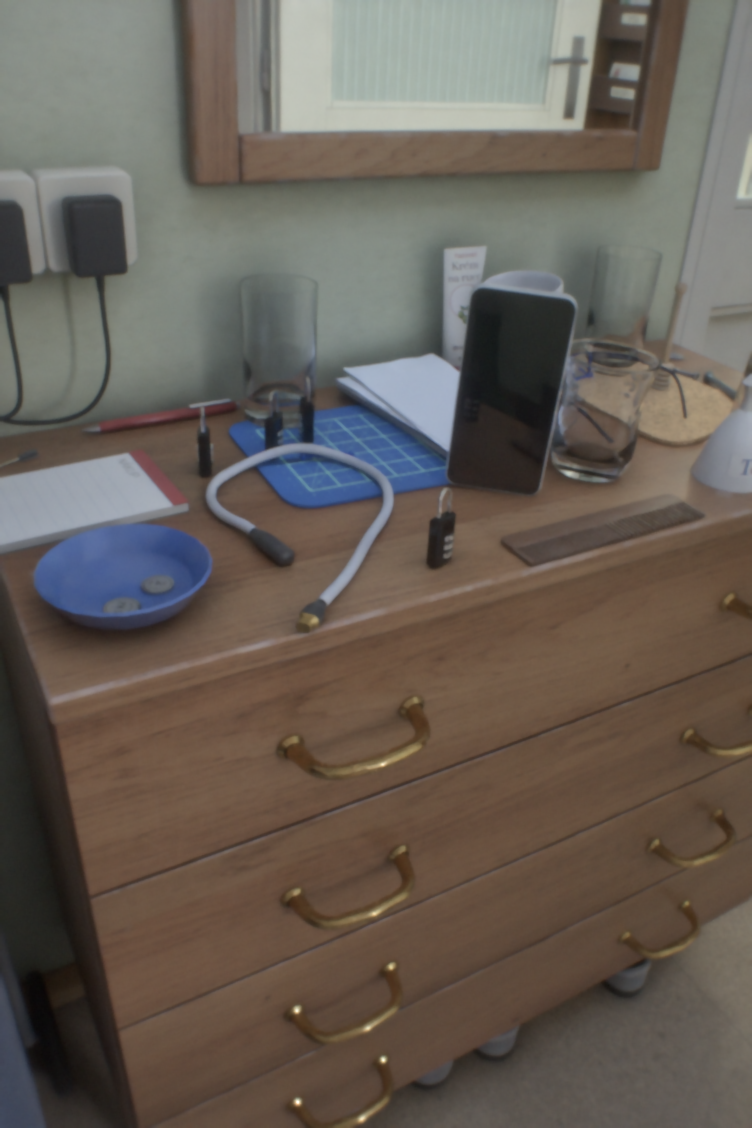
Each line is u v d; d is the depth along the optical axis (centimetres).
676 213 103.2
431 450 79.2
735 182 104.6
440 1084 111.0
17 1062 75.5
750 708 91.9
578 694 75.8
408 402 83.4
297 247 83.4
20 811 99.9
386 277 89.4
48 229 69.2
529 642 69.2
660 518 70.4
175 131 73.3
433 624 63.0
